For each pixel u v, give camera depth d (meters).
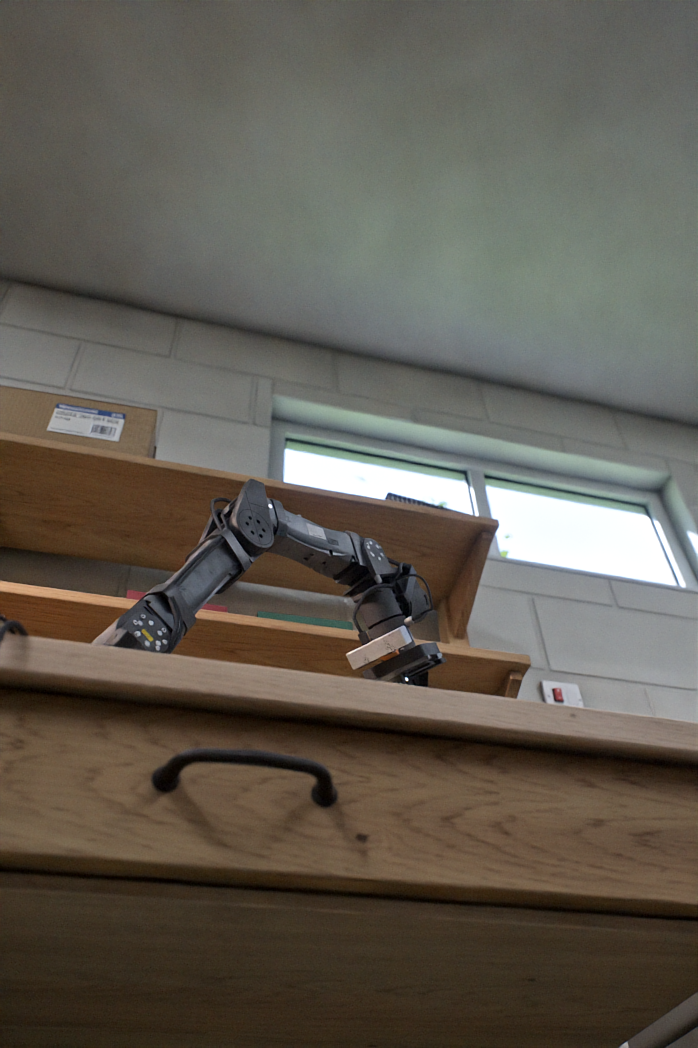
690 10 1.982
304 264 2.365
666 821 0.731
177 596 0.926
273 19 1.954
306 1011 0.766
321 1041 0.825
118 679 0.657
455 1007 0.777
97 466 1.532
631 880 0.680
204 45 1.984
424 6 1.951
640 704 1.848
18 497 1.573
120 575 1.719
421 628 1.836
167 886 0.604
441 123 2.127
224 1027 0.785
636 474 2.555
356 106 2.091
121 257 2.326
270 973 0.700
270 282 2.397
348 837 0.642
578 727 0.747
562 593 2.039
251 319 2.473
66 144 2.119
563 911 0.681
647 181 2.252
